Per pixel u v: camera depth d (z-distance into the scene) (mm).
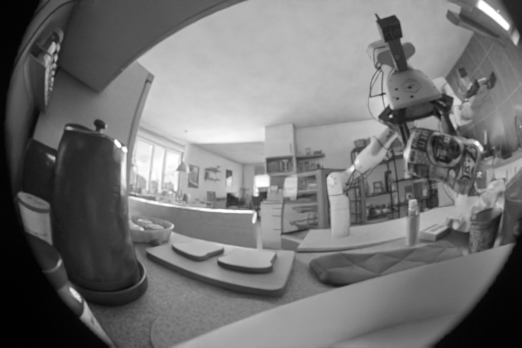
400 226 571
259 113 3024
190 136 4089
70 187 76
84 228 73
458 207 419
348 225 668
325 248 550
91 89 444
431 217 503
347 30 1318
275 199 3099
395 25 179
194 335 56
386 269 164
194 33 1320
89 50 265
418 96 191
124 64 394
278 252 328
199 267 217
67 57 222
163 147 3754
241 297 156
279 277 203
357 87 2231
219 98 2493
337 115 3134
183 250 262
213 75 1970
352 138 3320
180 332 53
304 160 3478
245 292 169
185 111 2814
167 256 230
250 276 206
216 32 1353
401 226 565
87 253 60
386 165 2910
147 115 2831
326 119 3310
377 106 2744
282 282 186
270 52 1662
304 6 1118
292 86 2265
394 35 198
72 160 87
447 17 245
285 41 1515
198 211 822
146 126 3194
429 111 196
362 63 1744
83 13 137
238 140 4468
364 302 57
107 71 388
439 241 160
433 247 153
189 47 1481
